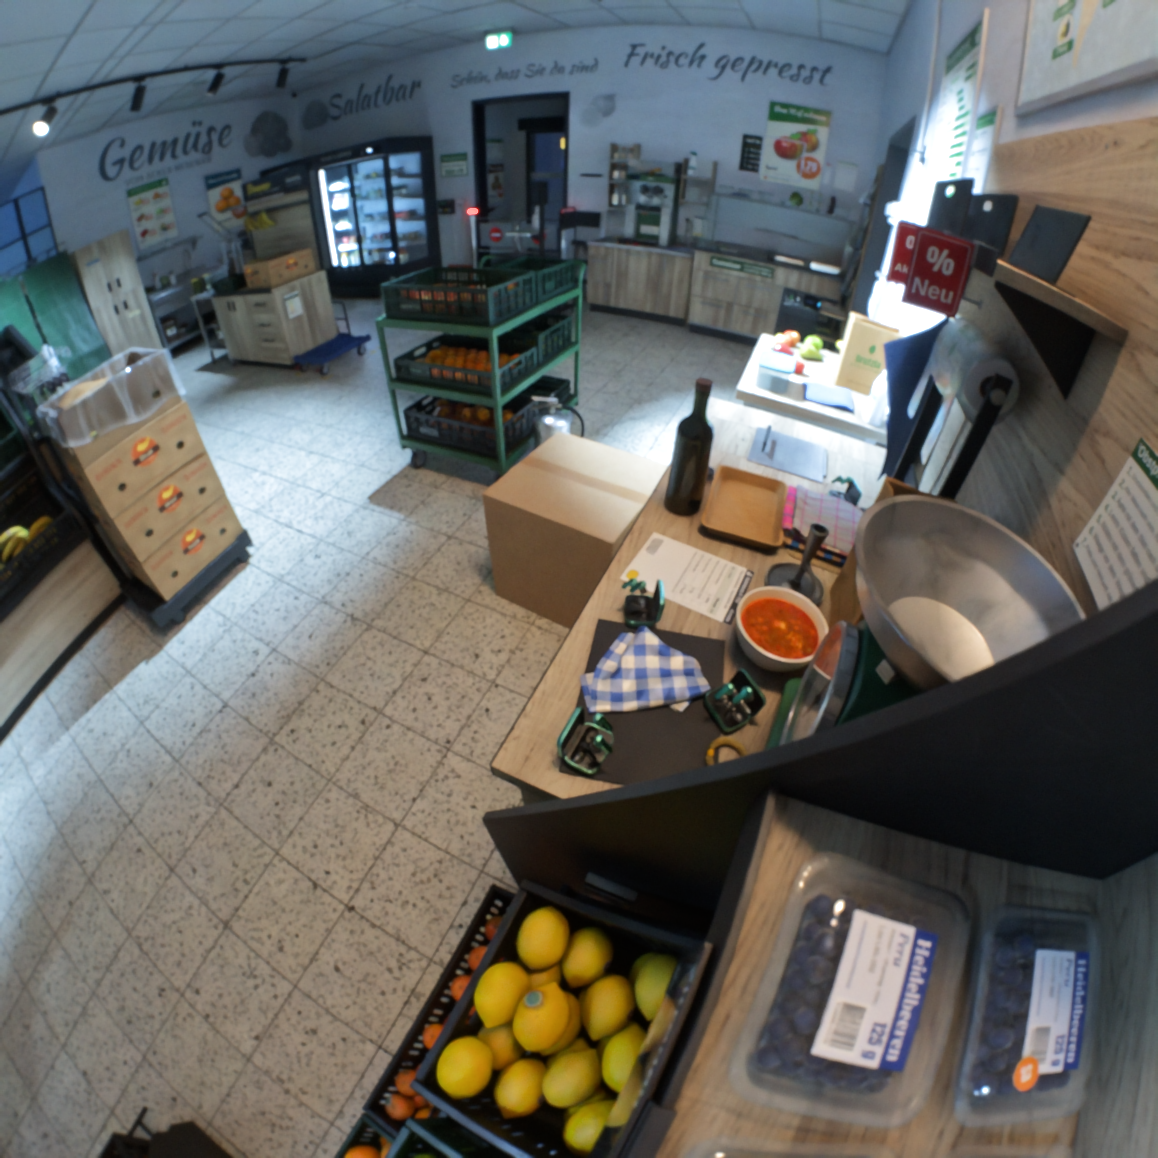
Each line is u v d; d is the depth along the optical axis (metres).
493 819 0.613
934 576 0.464
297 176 2.997
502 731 1.619
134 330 3.854
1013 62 0.443
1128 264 0.275
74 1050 0.582
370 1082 0.830
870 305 2.133
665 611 0.824
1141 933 0.133
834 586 0.848
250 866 1.211
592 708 0.682
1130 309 0.287
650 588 0.858
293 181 3.041
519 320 2.005
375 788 1.446
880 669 0.407
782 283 3.822
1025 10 0.312
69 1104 0.433
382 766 1.501
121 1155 0.306
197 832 1.252
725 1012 0.183
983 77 0.621
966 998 0.167
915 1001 0.148
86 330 3.200
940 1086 0.134
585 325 4.567
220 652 1.766
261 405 3.382
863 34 2.101
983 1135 0.102
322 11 1.908
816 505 0.996
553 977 0.486
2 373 1.320
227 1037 0.825
